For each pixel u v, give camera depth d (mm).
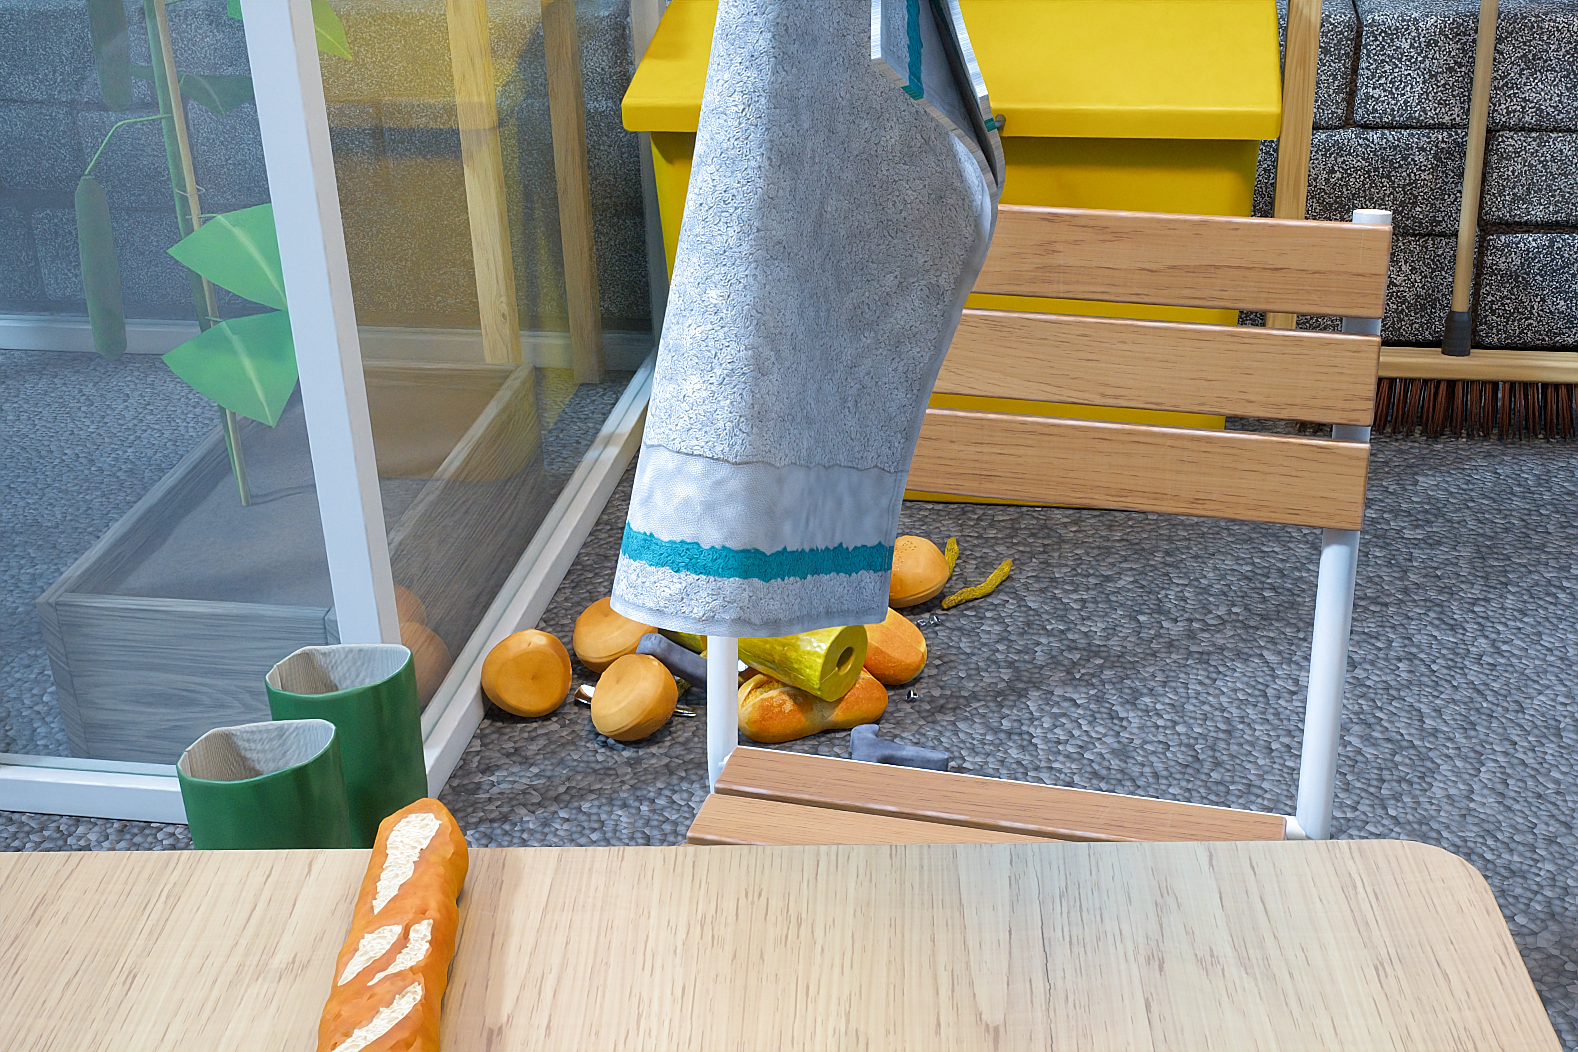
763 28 765
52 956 742
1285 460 1217
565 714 2278
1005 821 1285
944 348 888
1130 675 2310
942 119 751
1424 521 2627
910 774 1336
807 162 797
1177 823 1276
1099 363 1232
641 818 2091
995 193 810
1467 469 2761
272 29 1694
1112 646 2370
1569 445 2818
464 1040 693
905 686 2306
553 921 750
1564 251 3053
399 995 676
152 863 792
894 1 721
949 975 715
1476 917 734
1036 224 1218
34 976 732
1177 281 1205
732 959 727
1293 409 1207
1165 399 1227
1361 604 2438
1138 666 2327
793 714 2191
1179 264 1202
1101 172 2455
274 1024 704
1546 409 2821
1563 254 3056
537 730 2250
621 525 2698
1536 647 2334
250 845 1528
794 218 795
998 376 1252
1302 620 2409
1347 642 1259
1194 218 1192
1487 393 2797
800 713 2194
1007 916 744
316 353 1826
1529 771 2111
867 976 716
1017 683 2303
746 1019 698
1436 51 2952
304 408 1855
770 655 2174
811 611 862
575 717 2271
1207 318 2525
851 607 899
